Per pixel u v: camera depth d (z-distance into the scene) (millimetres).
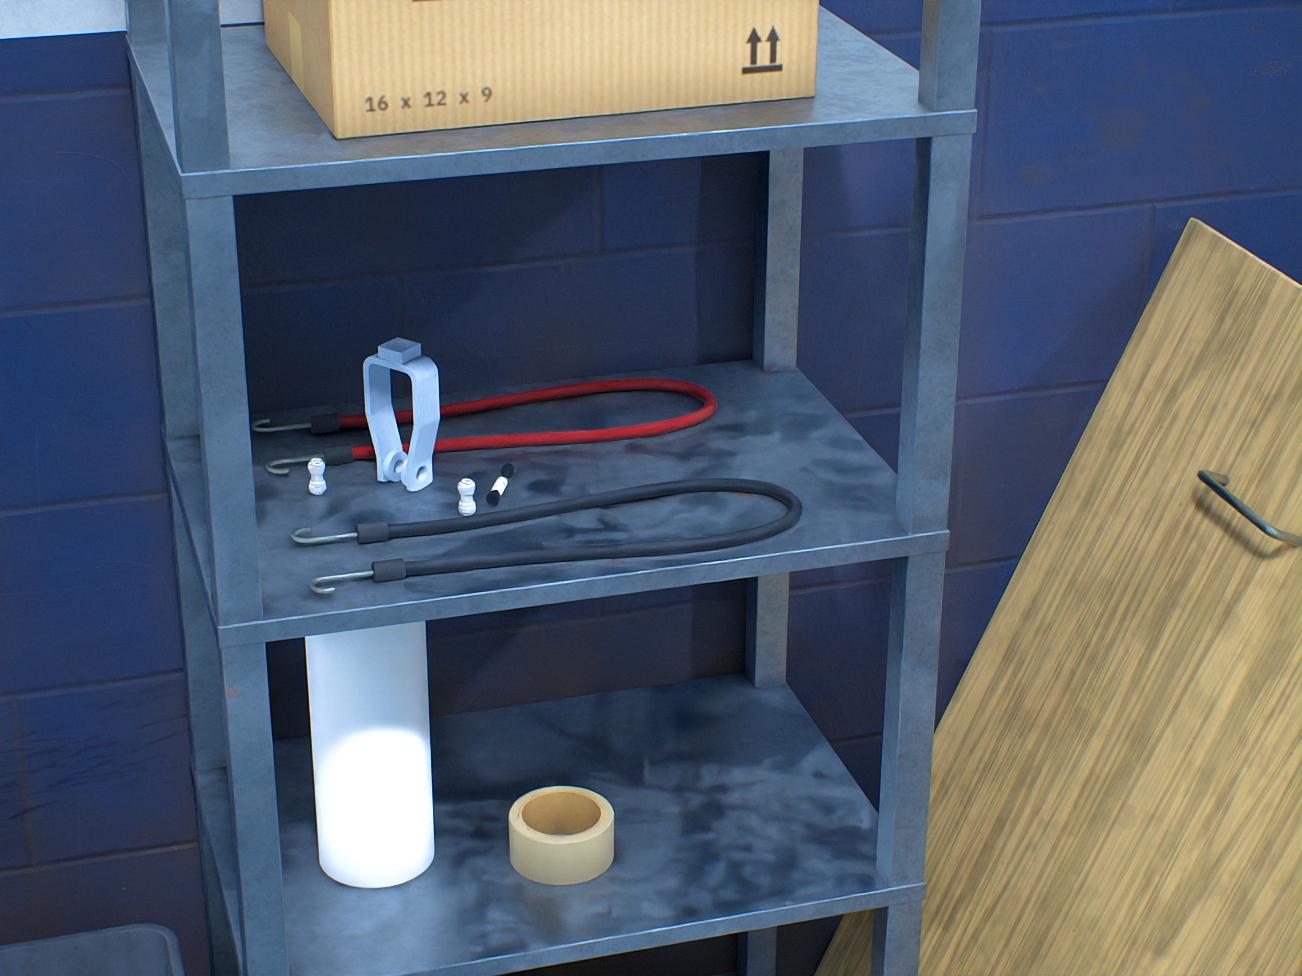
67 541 2318
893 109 1920
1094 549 2515
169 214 2164
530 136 1845
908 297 2011
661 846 2291
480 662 2510
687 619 2564
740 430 2277
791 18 1912
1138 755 2360
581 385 2347
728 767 2422
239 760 1971
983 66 2396
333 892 2218
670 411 2318
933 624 2120
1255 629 2251
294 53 1954
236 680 1939
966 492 2602
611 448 2237
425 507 2118
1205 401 2411
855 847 2292
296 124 1870
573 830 2306
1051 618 2553
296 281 2277
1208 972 2186
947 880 2600
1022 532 2646
